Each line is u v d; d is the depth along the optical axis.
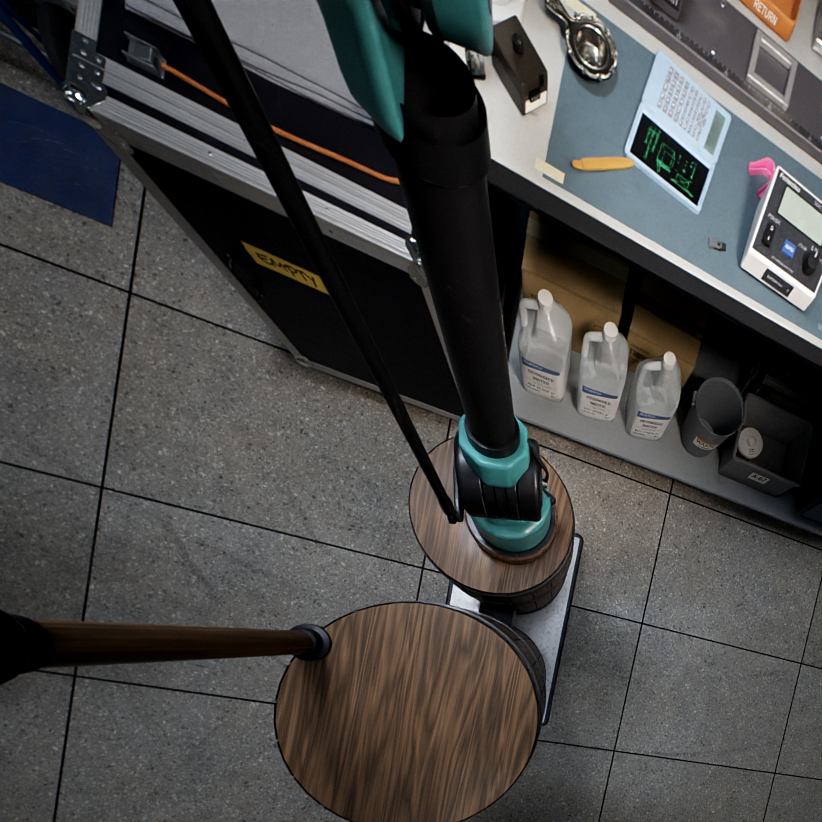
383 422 1.283
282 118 0.655
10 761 1.116
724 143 0.638
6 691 1.097
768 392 1.386
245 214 0.710
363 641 0.465
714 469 1.491
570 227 0.653
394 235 0.716
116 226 1.058
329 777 0.470
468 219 0.245
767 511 1.577
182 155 0.629
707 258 0.651
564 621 1.368
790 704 1.886
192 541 1.177
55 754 1.142
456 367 0.353
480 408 0.394
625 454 1.387
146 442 1.123
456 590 1.256
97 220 1.043
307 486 1.243
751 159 0.654
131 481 1.123
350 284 0.816
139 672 1.175
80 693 1.142
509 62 0.513
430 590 1.378
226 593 1.214
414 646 0.481
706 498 1.641
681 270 0.646
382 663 0.473
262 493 1.212
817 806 2.007
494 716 0.518
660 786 1.731
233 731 1.259
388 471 1.302
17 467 1.055
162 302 1.100
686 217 0.634
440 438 1.335
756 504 1.559
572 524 0.786
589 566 1.531
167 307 1.105
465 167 0.219
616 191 0.600
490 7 0.172
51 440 1.068
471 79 0.211
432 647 0.487
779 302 0.697
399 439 1.301
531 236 1.038
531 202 0.594
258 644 0.351
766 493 1.561
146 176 0.677
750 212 0.664
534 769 1.558
